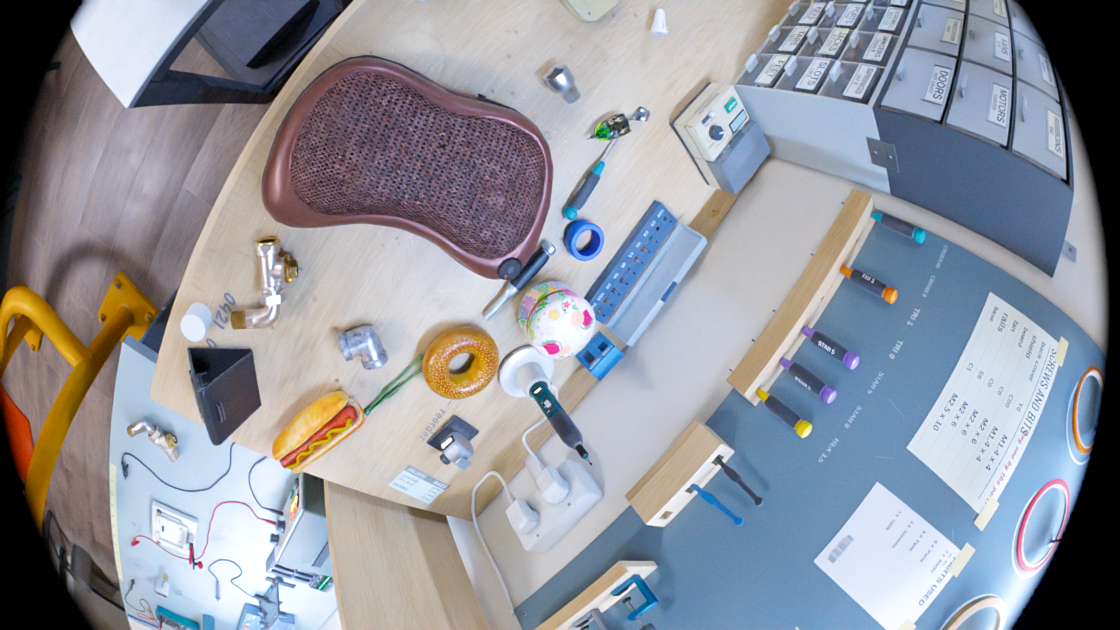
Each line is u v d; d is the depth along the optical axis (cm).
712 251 64.5
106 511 105.1
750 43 52.5
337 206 33.1
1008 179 22.0
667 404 57.7
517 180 39.1
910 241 38.9
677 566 42.8
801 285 44.3
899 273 38.9
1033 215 20.6
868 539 29.3
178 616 62.8
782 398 44.4
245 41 67.3
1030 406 20.1
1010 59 18.6
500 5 38.0
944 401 29.3
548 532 55.7
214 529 60.9
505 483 63.4
